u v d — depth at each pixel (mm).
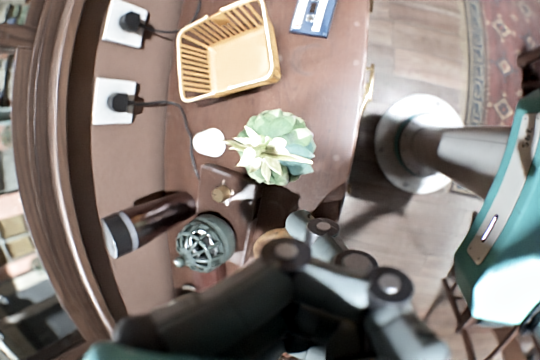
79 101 264
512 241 111
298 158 235
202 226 332
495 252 126
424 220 903
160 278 520
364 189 1016
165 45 406
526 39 454
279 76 330
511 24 485
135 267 432
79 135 278
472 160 304
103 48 276
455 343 813
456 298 693
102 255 342
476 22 603
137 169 417
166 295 547
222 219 366
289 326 52
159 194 491
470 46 657
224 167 408
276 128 253
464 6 611
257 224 398
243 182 353
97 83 280
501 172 158
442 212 857
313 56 310
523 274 100
